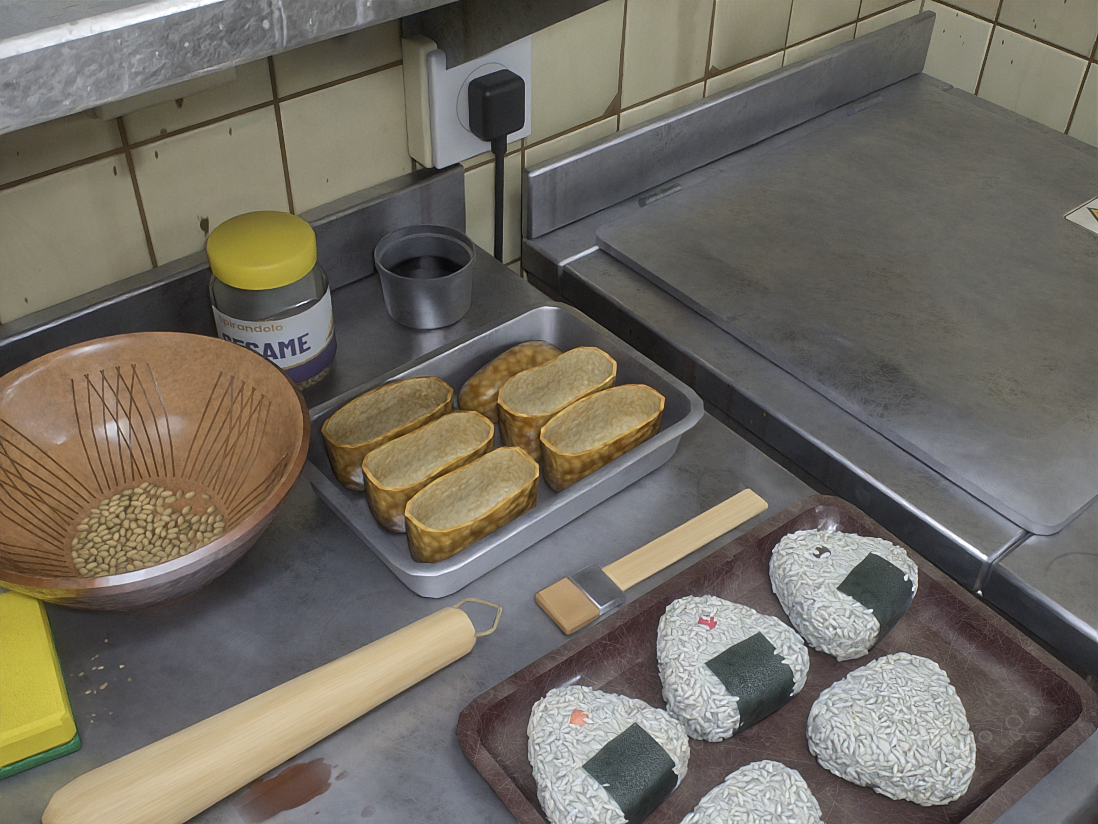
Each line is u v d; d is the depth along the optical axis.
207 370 0.661
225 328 0.709
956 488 0.725
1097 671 0.650
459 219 0.875
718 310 0.841
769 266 0.870
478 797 0.539
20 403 0.634
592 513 0.675
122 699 0.575
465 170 0.884
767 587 0.631
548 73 0.884
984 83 1.142
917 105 1.072
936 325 0.820
